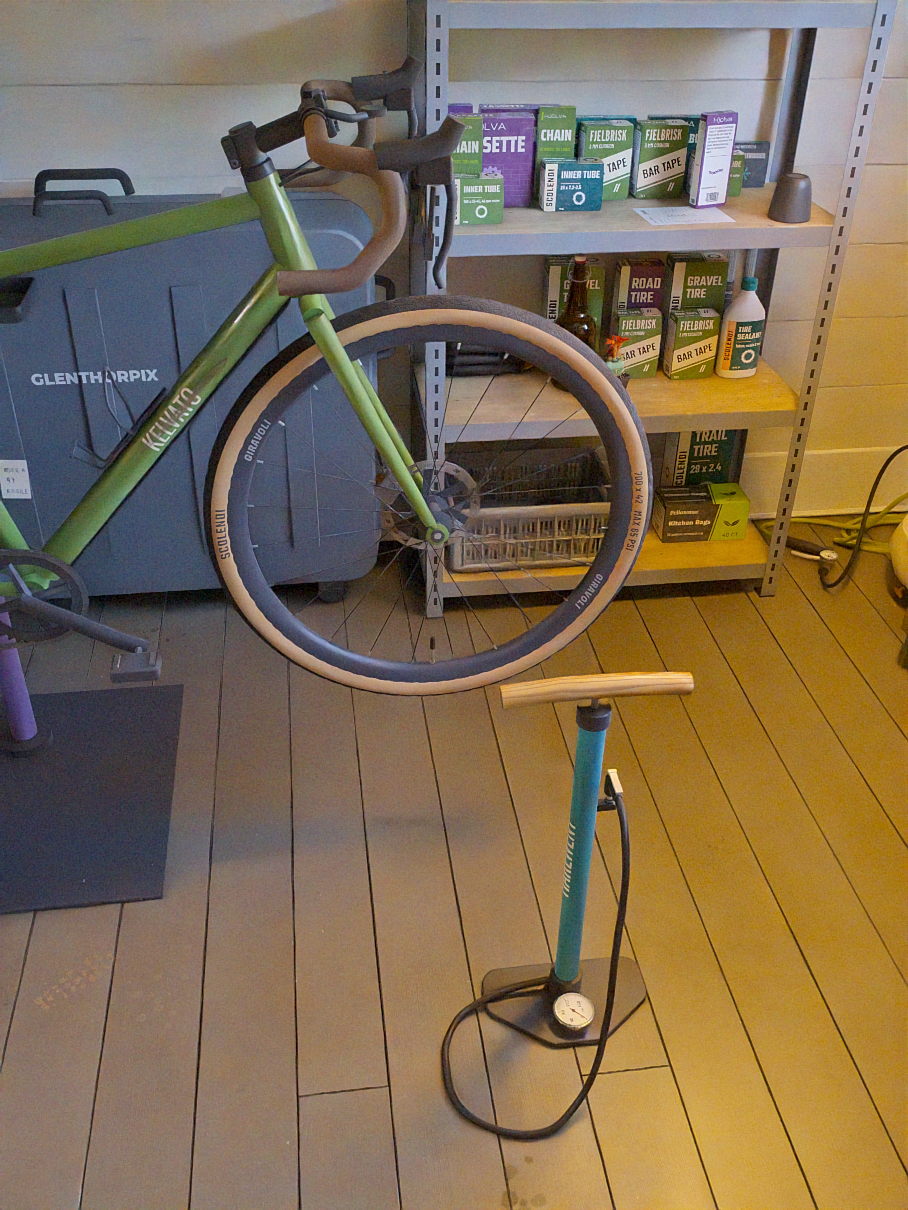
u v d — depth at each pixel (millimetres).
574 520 2611
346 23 2307
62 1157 1564
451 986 1808
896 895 1979
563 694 1438
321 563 2596
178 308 2220
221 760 2246
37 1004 1769
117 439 2355
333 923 1910
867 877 2013
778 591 2789
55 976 1813
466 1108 1633
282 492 2481
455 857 2039
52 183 2401
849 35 2450
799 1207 1520
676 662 2538
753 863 2036
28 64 2271
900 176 2638
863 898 1972
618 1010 1760
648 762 2258
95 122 2346
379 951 1863
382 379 2746
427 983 1812
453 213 1285
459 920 1919
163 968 1829
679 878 2005
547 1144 1589
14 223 2156
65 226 2154
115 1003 1772
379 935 1891
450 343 2586
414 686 1915
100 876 1975
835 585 2746
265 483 2464
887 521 3066
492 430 2416
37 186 2265
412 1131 1603
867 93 2127
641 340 2567
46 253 1447
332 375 2346
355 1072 1678
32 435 2332
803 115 2531
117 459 1624
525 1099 1646
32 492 2398
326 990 1798
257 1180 1541
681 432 2748
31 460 2362
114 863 2001
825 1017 1769
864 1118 1628
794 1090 1664
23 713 2203
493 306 1570
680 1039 1733
